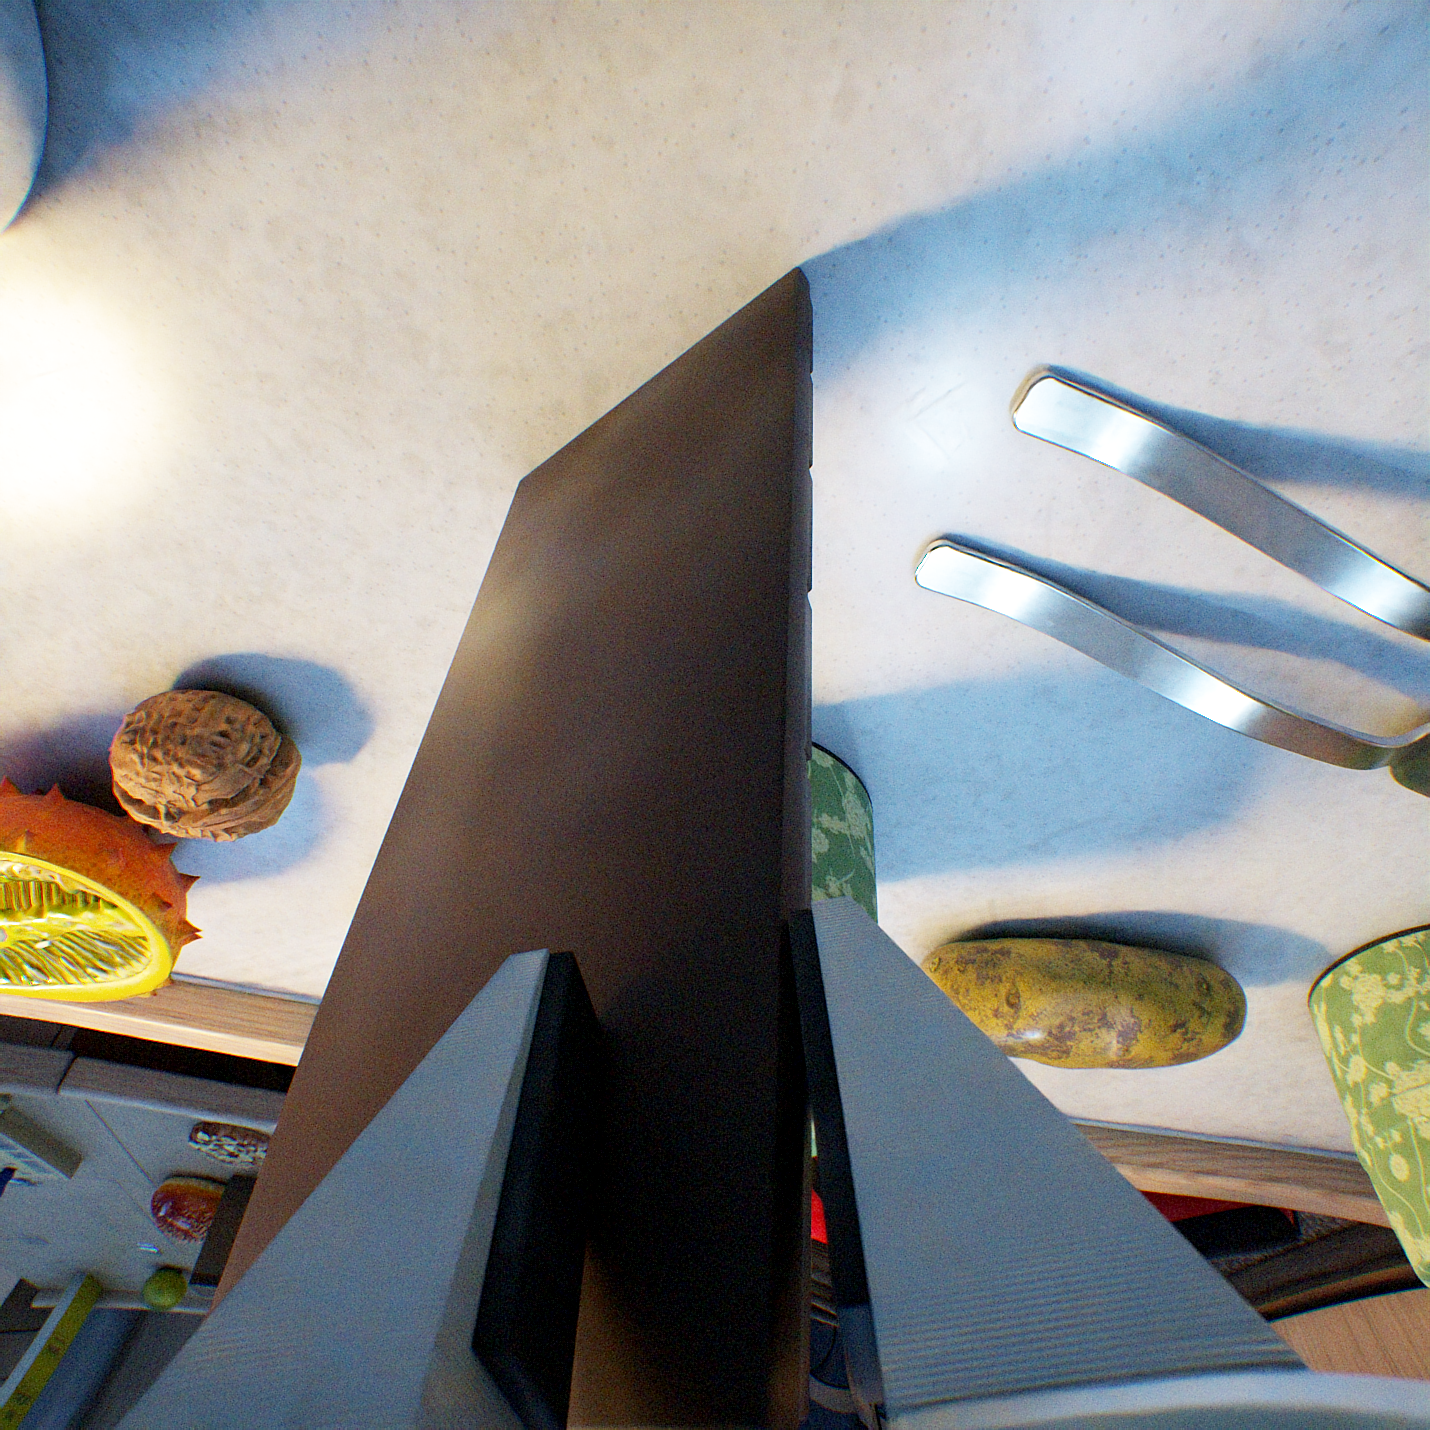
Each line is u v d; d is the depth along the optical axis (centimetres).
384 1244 5.1
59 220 16.3
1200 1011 27.6
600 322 16.9
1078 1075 36.7
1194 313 15.8
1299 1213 56.9
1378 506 18.1
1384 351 16.0
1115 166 14.3
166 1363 204.4
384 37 13.9
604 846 9.5
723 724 9.3
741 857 8.0
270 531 20.8
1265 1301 64.4
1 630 23.7
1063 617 20.0
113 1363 203.5
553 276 16.3
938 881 28.2
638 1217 6.5
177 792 22.9
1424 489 17.8
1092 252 15.3
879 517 19.3
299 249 16.3
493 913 10.1
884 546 19.8
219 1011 36.1
